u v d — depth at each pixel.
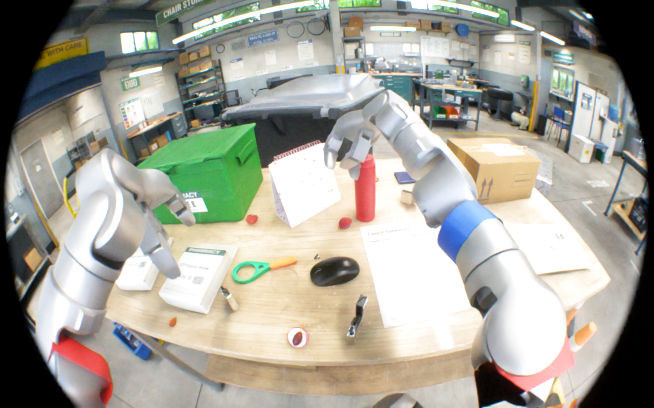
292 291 0.450
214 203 0.630
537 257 0.387
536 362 0.081
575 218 1.540
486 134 3.687
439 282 0.420
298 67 5.886
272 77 4.071
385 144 3.462
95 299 0.107
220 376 0.820
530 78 3.393
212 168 0.559
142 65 3.850
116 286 0.457
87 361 0.081
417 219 0.593
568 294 0.297
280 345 0.352
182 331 0.368
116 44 3.023
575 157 2.633
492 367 0.102
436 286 0.414
